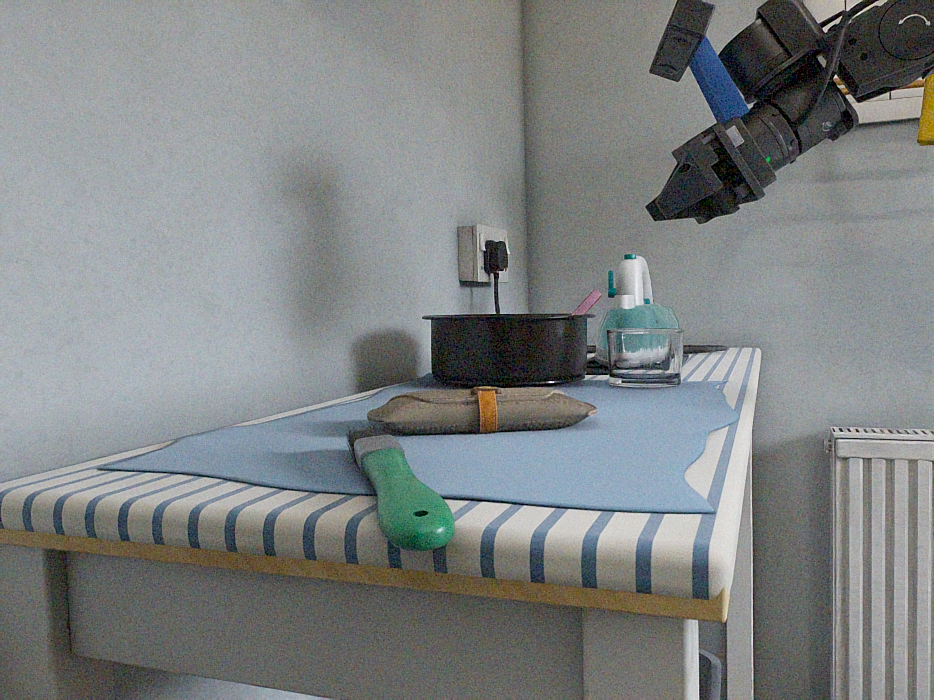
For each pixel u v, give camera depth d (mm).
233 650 425
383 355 1005
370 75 976
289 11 812
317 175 861
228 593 423
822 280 1421
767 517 1478
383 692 395
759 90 681
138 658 448
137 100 616
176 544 405
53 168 543
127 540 416
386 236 1015
